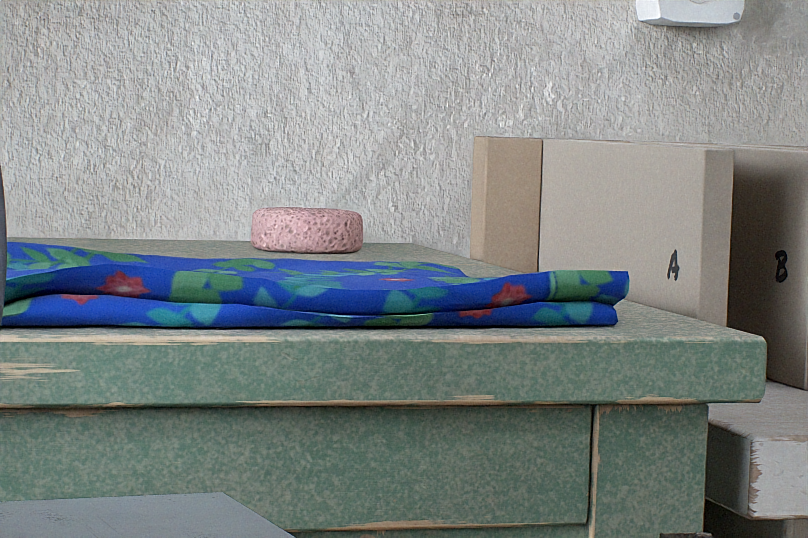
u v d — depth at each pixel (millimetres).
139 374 829
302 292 864
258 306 858
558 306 909
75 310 837
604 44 1503
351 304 872
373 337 855
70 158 1407
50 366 819
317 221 1322
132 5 1410
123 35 1410
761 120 1541
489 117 1484
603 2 1500
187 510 766
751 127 1539
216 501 785
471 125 1481
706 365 894
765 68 1538
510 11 1482
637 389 887
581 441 897
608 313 919
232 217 1441
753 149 1173
